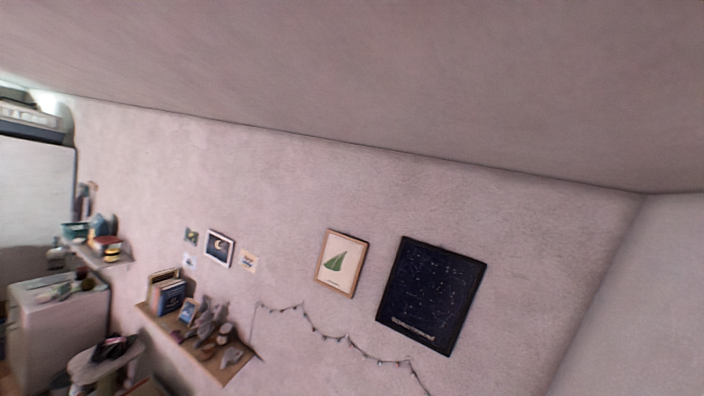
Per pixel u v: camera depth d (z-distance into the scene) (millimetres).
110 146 1534
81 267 1665
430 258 659
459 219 632
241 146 993
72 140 1817
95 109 1614
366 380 772
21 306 1264
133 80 729
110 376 1242
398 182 702
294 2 221
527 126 333
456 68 251
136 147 1384
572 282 533
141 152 1361
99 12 348
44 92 2062
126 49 472
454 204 636
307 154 844
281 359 936
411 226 689
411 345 702
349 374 800
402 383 719
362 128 563
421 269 671
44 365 1349
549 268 551
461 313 626
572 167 439
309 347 872
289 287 904
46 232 1727
